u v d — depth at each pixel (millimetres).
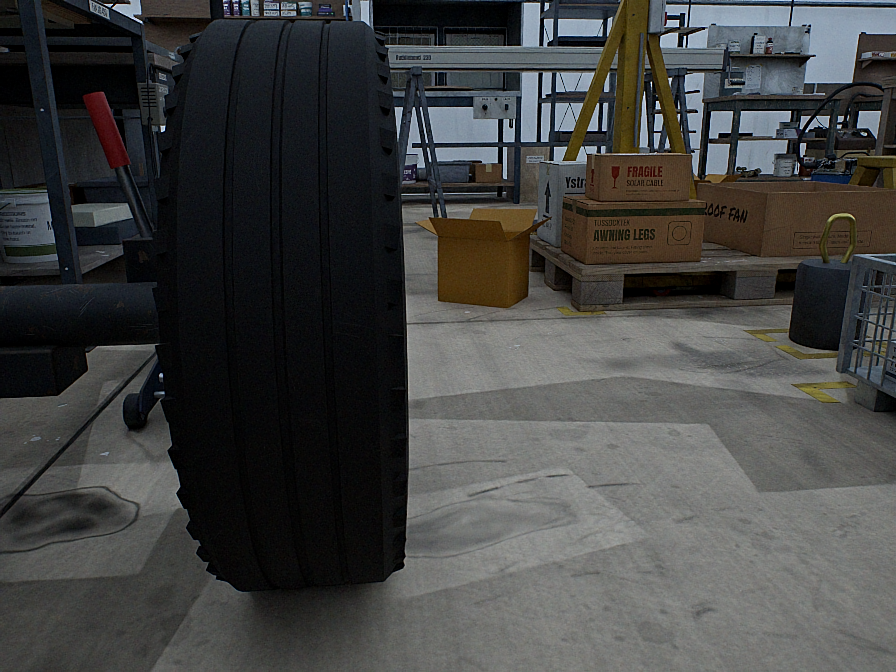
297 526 648
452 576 916
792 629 814
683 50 4178
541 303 2400
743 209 2524
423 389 1593
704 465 1218
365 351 582
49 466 1251
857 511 1067
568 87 6792
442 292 2427
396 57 4007
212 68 635
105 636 810
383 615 842
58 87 2655
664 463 1227
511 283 2337
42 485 1164
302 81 632
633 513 1066
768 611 845
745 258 2406
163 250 573
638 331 2051
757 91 6628
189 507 629
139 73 2515
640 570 926
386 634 810
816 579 905
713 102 6453
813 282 1845
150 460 1251
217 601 870
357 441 602
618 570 926
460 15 5947
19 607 861
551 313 2264
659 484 1153
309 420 590
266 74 635
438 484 1158
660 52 3230
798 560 945
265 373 575
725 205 2649
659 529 1022
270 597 877
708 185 2775
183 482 624
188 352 566
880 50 6656
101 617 842
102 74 2660
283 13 5815
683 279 2429
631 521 1044
